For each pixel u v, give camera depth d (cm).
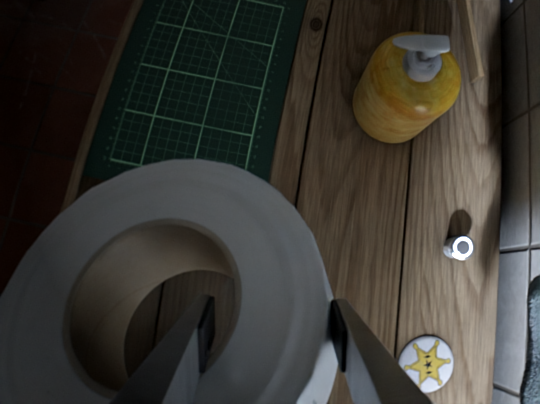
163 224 18.2
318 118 43.3
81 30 113.9
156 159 36.0
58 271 15.6
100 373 14.4
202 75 40.2
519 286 41.8
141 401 8.1
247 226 18.6
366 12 49.6
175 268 20.9
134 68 37.9
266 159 39.8
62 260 16.0
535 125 45.8
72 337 14.0
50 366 12.9
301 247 18.1
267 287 16.6
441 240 43.3
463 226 44.6
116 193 18.9
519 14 54.1
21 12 108.1
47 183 97.2
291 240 18.3
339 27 47.7
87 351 14.7
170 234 18.9
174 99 38.4
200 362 13.0
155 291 32.4
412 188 44.2
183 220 18.4
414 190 44.2
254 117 40.7
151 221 18.2
